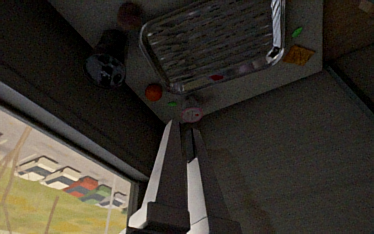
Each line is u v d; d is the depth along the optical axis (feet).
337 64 2.132
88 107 1.757
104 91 2.035
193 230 0.430
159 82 2.060
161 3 1.512
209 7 1.542
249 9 1.563
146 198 0.420
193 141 0.572
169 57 1.837
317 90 2.069
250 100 2.398
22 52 1.379
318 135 1.818
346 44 2.034
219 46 1.785
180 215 0.372
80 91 1.737
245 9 1.575
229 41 1.759
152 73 1.974
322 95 2.014
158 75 1.897
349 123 1.756
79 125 1.634
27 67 1.373
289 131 1.964
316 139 1.806
